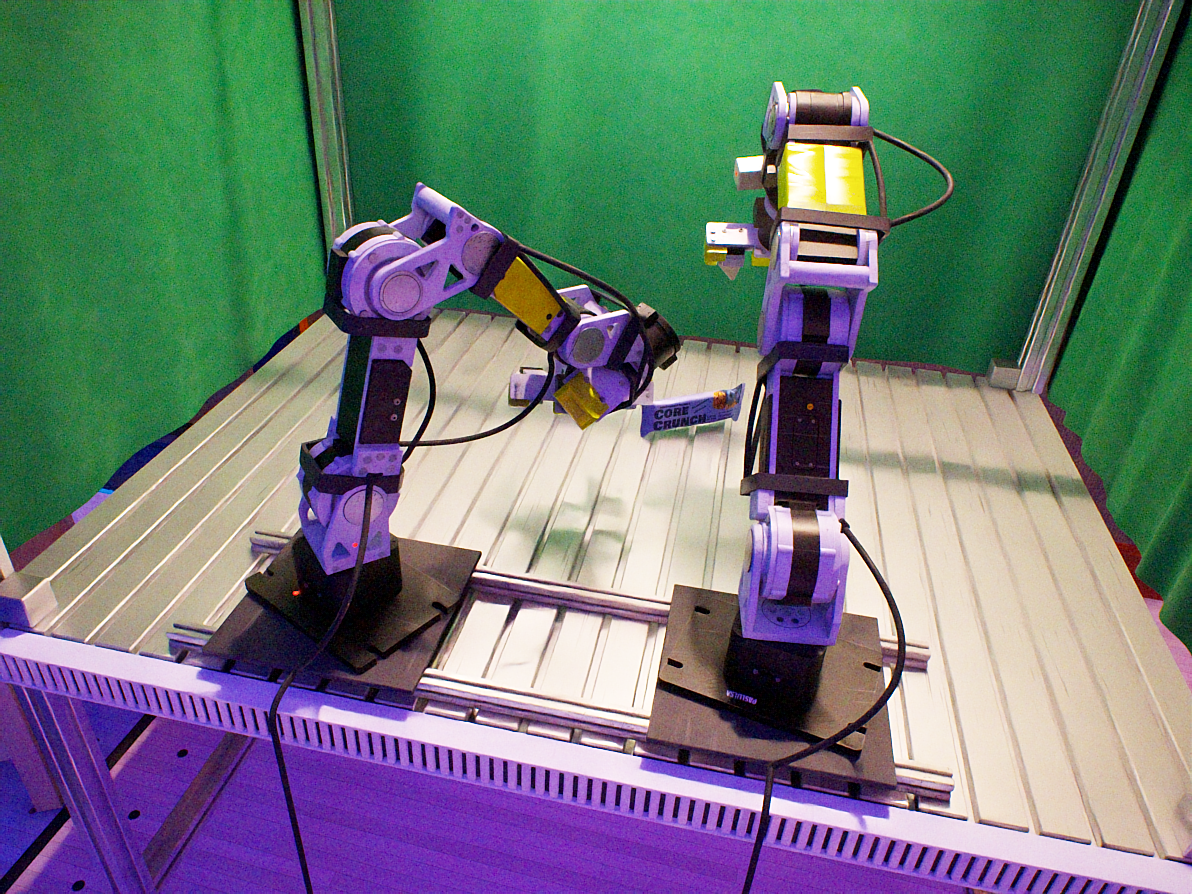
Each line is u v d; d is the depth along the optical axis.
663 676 0.776
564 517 1.032
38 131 0.882
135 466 2.447
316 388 1.279
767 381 0.787
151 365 1.102
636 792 0.730
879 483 1.123
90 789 1.007
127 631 0.844
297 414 1.212
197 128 1.113
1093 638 0.891
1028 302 1.340
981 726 0.787
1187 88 1.058
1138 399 1.075
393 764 0.778
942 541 1.022
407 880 1.403
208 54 1.111
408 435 1.176
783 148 0.777
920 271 1.355
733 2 1.214
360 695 0.788
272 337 1.392
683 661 0.792
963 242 1.326
